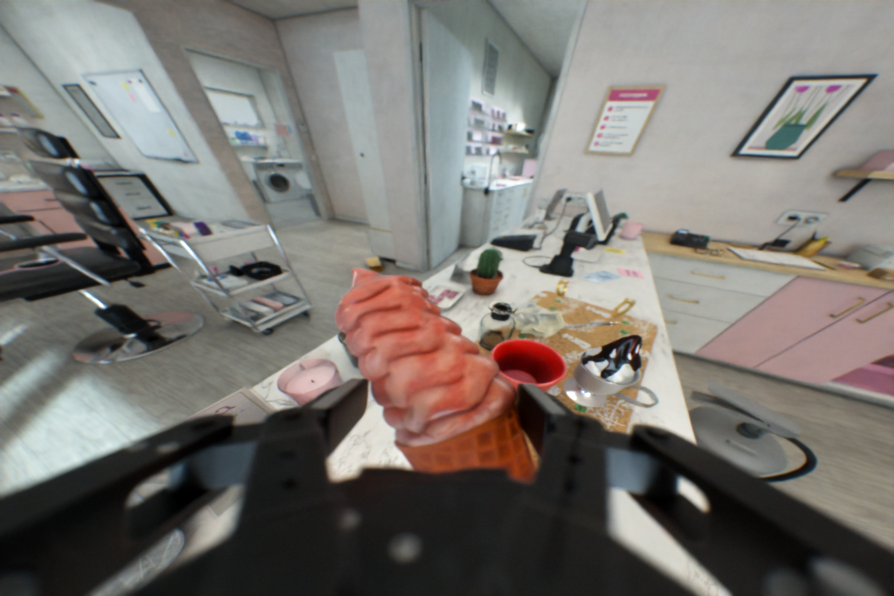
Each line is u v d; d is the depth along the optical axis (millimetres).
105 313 1406
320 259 2794
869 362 1260
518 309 593
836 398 1453
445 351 103
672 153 1312
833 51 955
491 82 2683
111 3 1880
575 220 1166
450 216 2717
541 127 4604
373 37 1490
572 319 621
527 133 4091
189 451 57
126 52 2288
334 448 85
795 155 1146
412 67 1516
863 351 1239
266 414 319
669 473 65
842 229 1250
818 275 1106
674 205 1450
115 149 3464
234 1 2398
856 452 1177
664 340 571
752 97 1097
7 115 1722
